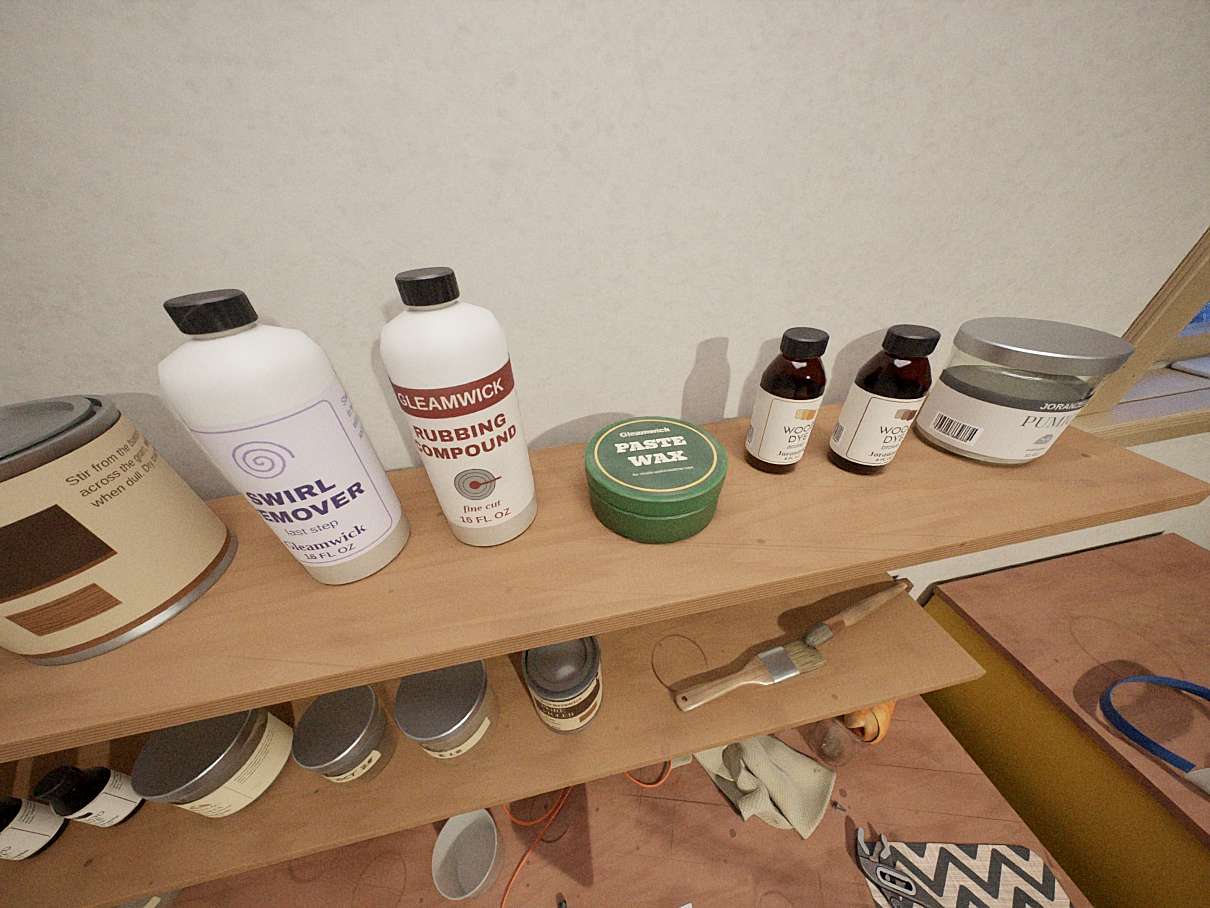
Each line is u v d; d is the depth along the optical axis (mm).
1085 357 249
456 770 410
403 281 184
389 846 623
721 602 239
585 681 390
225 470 196
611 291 309
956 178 308
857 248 327
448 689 386
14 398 274
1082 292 401
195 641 226
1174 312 421
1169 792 482
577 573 249
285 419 186
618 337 333
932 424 331
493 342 203
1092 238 365
